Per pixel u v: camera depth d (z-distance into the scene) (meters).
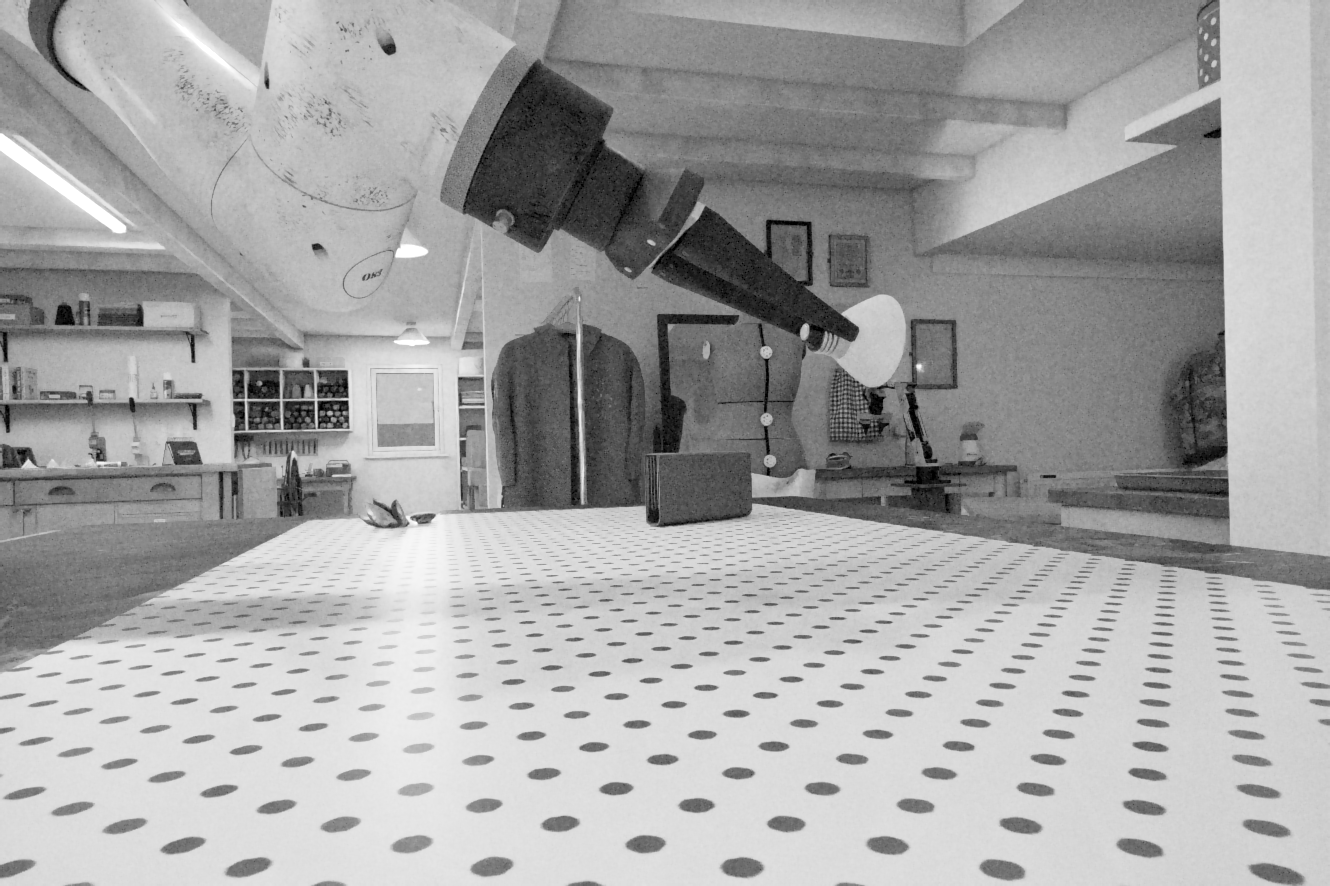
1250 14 0.939
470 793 0.261
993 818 0.235
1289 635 0.443
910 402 3.895
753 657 0.421
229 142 0.562
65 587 0.748
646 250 0.542
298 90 0.489
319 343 9.369
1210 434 4.683
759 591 0.613
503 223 0.514
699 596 0.598
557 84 0.510
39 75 3.001
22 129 3.080
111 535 1.279
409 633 0.499
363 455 9.479
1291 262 0.900
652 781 0.267
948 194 4.259
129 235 5.009
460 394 9.639
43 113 3.084
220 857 0.224
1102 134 3.294
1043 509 1.893
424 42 0.480
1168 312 4.992
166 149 0.578
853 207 4.480
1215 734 0.298
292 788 0.270
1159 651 0.415
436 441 9.730
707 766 0.278
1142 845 0.218
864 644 0.442
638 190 0.521
